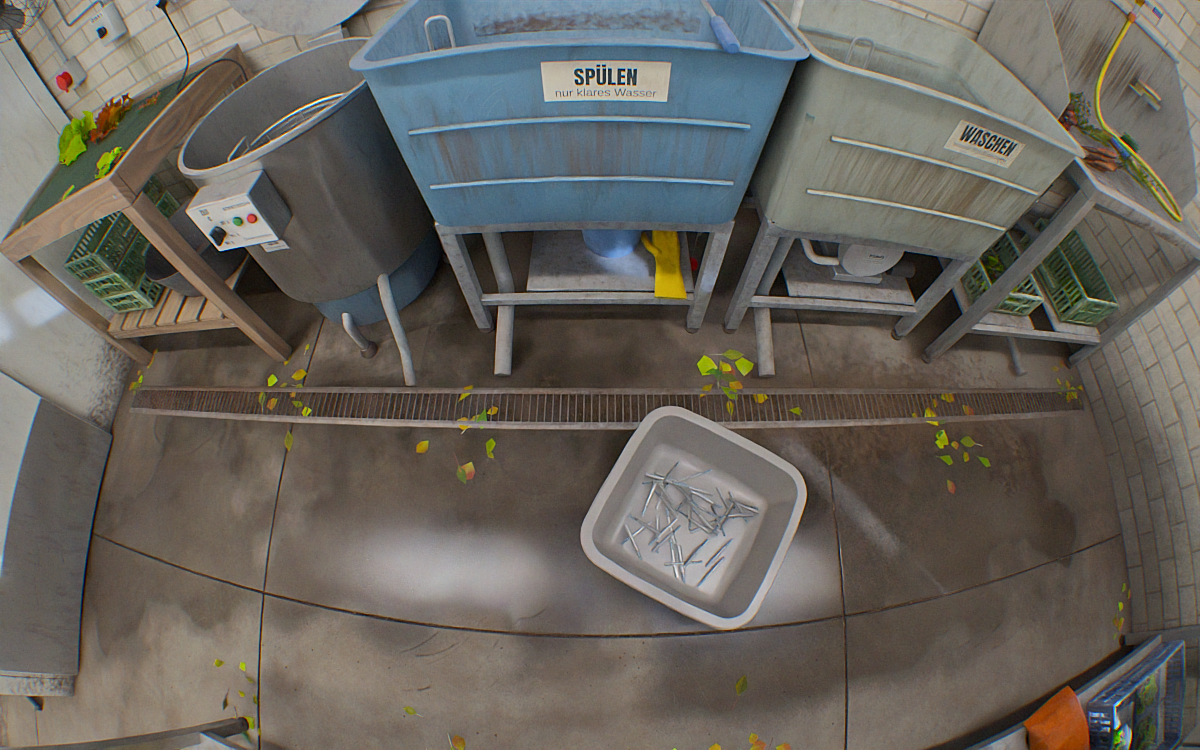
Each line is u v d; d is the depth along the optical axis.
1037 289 1.052
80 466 0.991
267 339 1.215
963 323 1.104
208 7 0.696
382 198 0.925
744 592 0.925
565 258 1.274
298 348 1.359
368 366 1.323
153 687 0.804
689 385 1.289
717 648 0.977
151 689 0.798
